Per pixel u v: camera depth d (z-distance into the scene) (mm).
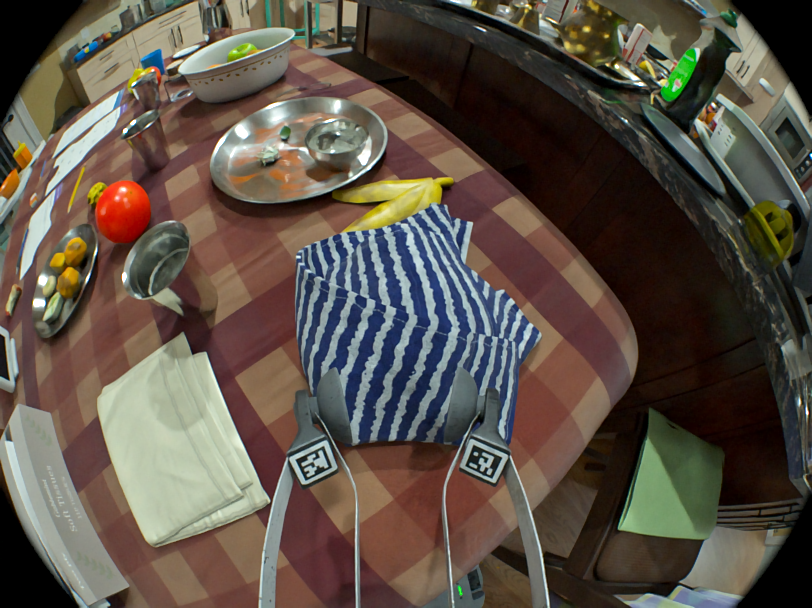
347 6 1811
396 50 741
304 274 211
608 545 302
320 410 134
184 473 180
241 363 236
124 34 721
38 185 283
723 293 348
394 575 169
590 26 217
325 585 159
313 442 110
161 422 193
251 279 269
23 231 230
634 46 433
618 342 274
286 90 409
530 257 309
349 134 341
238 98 392
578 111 453
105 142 344
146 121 269
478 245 314
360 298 195
